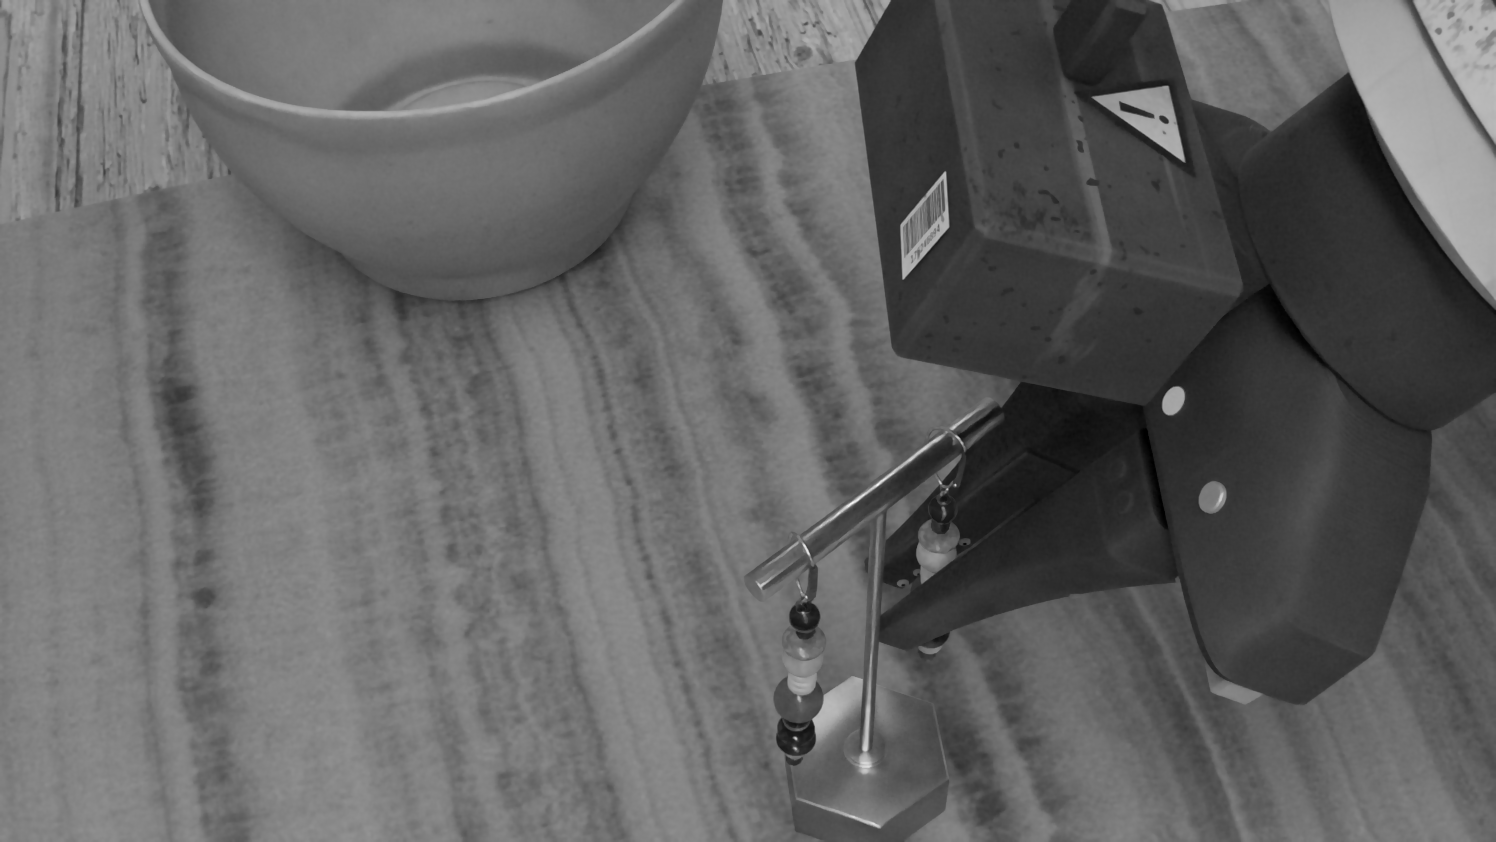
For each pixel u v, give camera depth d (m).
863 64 0.334
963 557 0.397
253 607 0.497
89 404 0.539
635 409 0.536
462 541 0.509
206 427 0.534
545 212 0.506
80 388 0.543
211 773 0.466
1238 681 0.325
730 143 0.601
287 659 0.487
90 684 0.481
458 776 0.466
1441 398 0.323
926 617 0.405
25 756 0.468
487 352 0.550
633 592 0.499
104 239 0.580
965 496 0.403
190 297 0.564
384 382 0.543
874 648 0.413
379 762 0.468
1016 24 0.310
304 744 0.471
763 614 0.495
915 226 0.299
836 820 0.443
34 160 0.605
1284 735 0.470
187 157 0.604
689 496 0.518
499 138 0.473
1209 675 0.334
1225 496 0.330
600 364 0.546
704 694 0.480
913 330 0.296
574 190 0.503
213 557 0.506
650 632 0.492
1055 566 0.372
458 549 0.508
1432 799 0.457
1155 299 0.292
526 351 0.550
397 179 0.478
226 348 0.552
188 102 0.498
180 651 0.488
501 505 0.517
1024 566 0.378
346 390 0.542
